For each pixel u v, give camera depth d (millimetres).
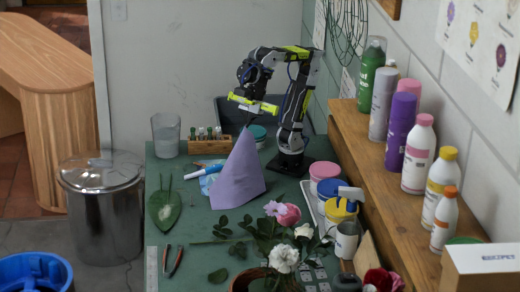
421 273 1457
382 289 1577
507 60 1440
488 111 1557
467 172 1679
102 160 3538
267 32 3576
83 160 3577
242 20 3531
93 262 3644
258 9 3514
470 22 1608
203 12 3489
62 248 3784
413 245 1537
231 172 2528
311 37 3370
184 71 3625
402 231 1580
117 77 3598
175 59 3588
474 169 1640
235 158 2520
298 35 3603
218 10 3493
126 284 3547
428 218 1569
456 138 1733
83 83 3741
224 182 2540
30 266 3267
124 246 3629
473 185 1649
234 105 3646
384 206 1663
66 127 3791
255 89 2454
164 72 3615
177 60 3592
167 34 3521
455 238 1460
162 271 2229
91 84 3765
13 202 4145
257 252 2008
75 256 3728
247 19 3532
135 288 3522
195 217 2482
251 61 2407
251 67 2390
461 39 1657
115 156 3617
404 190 1715
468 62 1620
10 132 4805
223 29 3542
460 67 1693
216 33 3548
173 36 3530
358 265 2208
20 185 4301
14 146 4703
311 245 1889
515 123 1439
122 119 3712
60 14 6921
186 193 2611
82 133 3846
